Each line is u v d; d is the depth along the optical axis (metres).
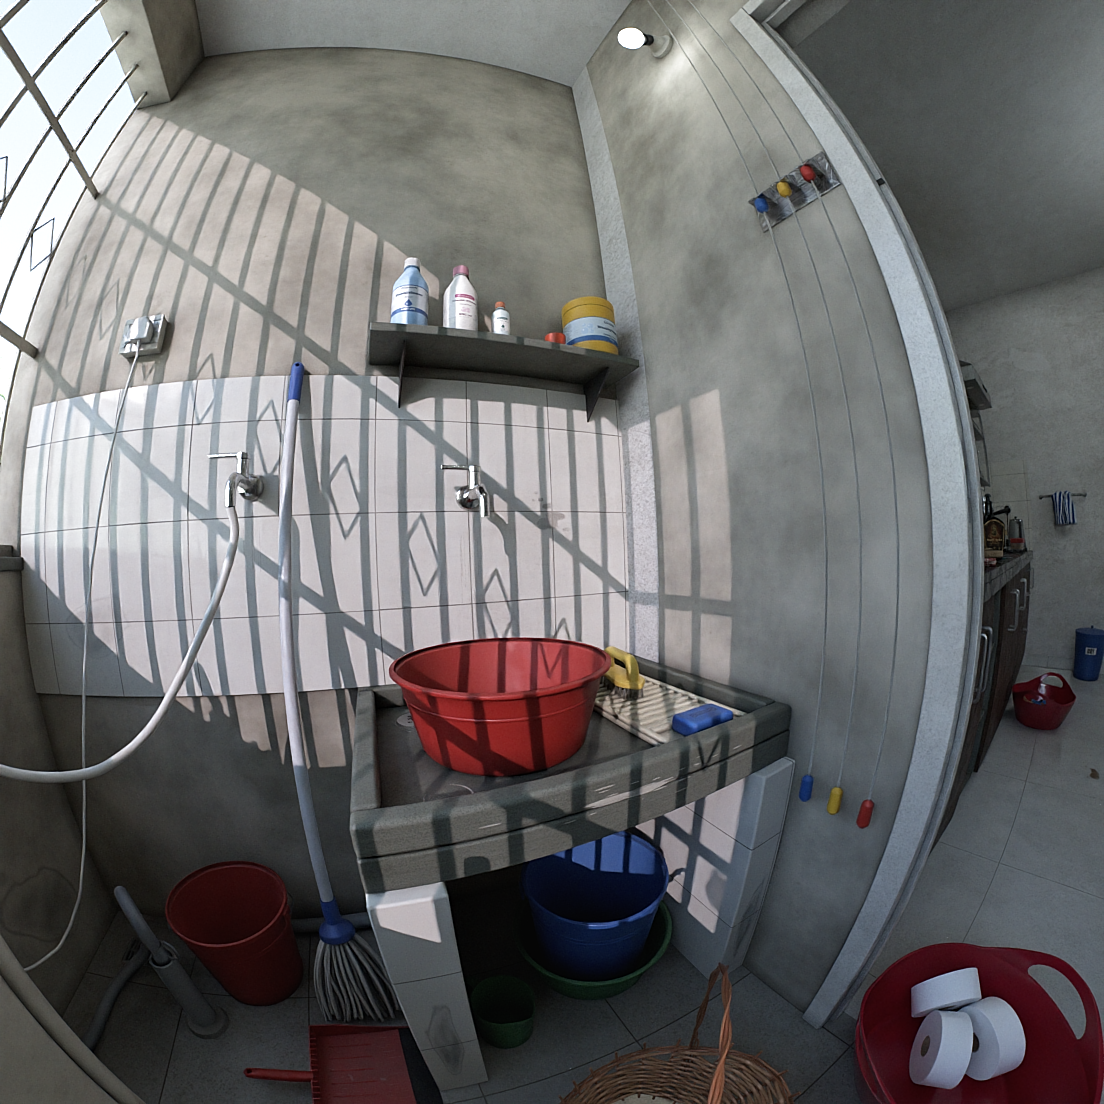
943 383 0.318
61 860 0.414
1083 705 0.829
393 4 0.519
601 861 0.807
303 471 0.758
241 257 0.676
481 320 0.893
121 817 0.584
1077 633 1.112
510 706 0.498
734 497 0.697
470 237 0.875
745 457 0.664
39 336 0.472
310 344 0.756
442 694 0.493
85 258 0.495
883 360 0.399
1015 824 0.558
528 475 0.933
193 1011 0.331
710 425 0.736
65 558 0.555
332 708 0.789
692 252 0.698
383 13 0.550
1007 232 0.849
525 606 0.935
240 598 0.715
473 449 0.886
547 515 0.951
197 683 0.678
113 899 0.533
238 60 0.525
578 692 0.541
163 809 0.633
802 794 0.504
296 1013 0.461
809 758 0.542
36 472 0.510
